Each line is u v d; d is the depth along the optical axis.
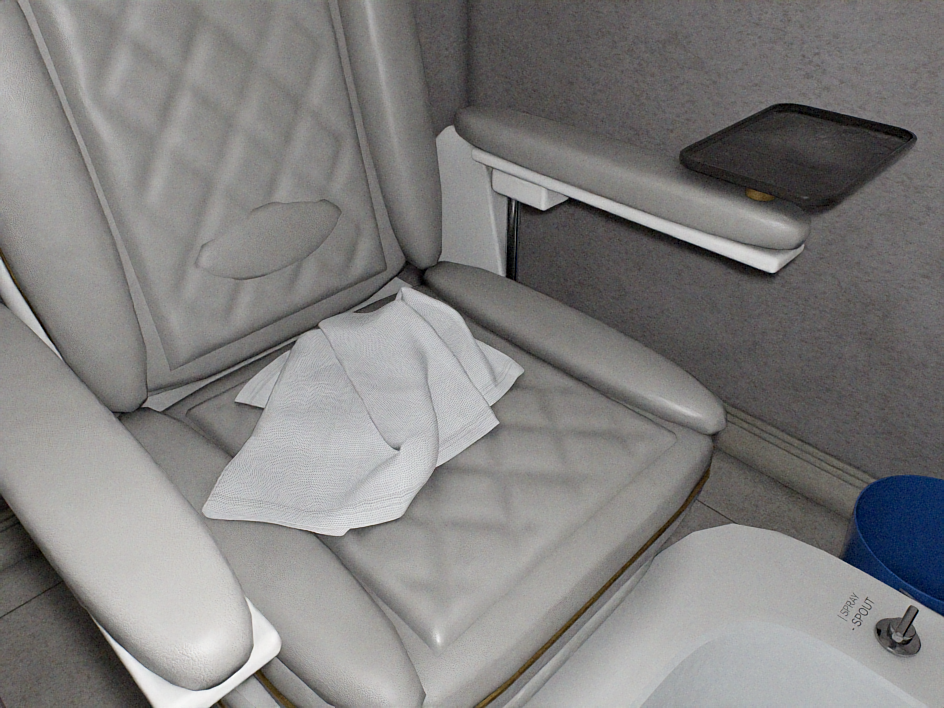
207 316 0.863
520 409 0.825
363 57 0.908
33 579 1.425
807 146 0.863
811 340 1.449
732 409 1.649
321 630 0.585
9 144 0.661
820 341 1.436
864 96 1.198
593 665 0.819
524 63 1.660
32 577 1.428
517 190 1.005
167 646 0.377
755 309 1.508
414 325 0.863
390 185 0.988
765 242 0.782
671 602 0.884
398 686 0.558
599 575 0.693
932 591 1.388
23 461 0.471
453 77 1.769
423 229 1.022
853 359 1.403
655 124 1.490
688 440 0.810
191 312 0.849
